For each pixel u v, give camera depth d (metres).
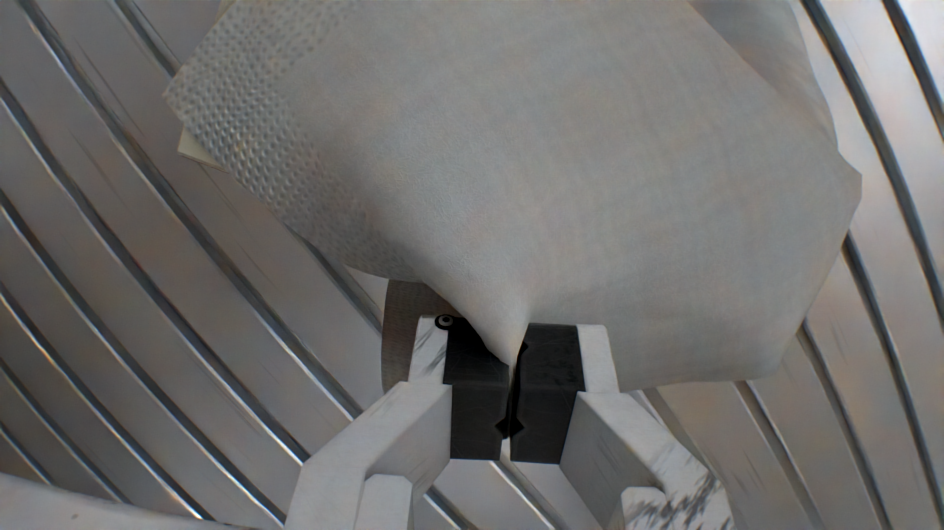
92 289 0.308
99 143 0.282
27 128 0.285
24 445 0.345
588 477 0.084
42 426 0.339
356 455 0.070
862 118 0.283
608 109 0.091
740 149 0.096
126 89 0.273
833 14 0.255
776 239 0.099
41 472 0.355
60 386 0.329
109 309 0.311
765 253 0.100
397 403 0.078
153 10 0.261
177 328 0.316
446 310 0.167
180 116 0.098
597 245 0.096
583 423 0.082
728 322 0.105
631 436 0.074
